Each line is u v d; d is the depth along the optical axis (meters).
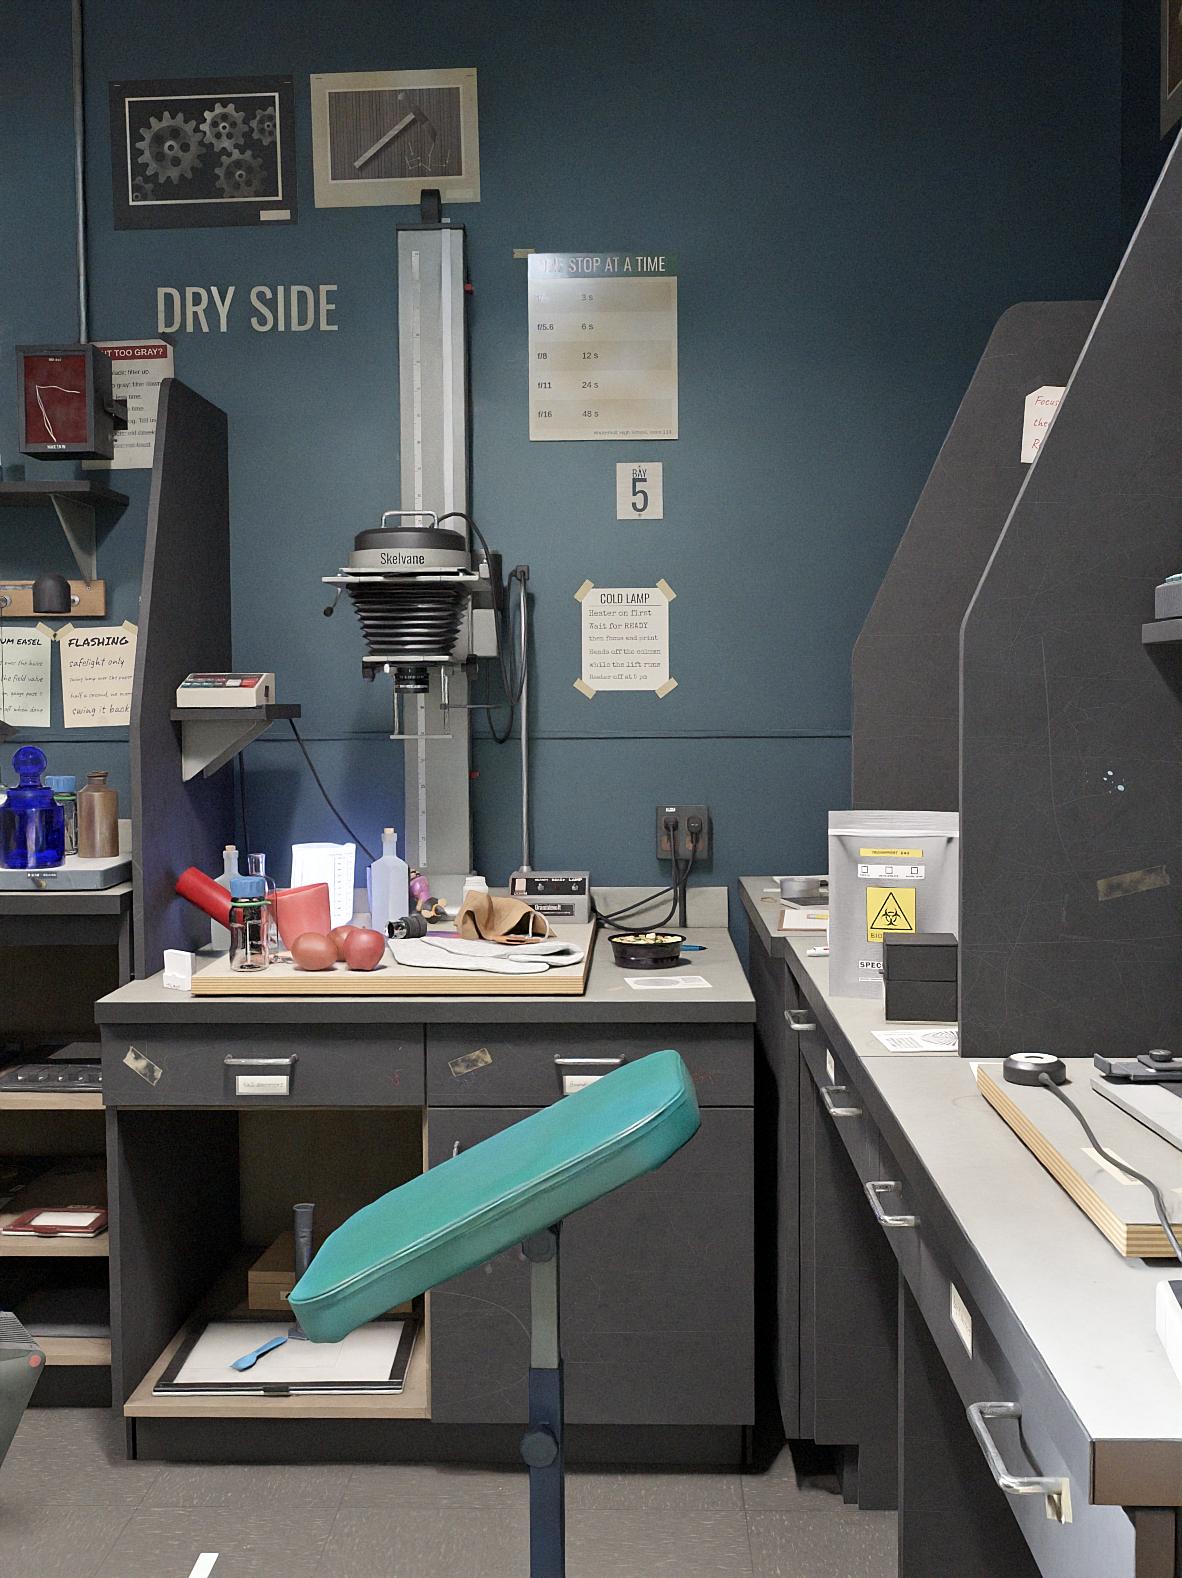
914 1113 1.411
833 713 3.284
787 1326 2.498
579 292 3.251
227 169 3.262
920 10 3.209
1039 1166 1.249
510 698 3.026
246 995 2.571
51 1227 2.840
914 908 1.920
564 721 3.300
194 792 3.028
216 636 3.191
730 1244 2.535
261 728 3.085
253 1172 3.353
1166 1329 0.885
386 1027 2.534
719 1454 2.641
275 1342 2.812
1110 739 1.606
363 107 3.248
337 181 3.257
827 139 3.227
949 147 3.221
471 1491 2.558
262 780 3.324
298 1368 2.723
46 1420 2.822
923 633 2.429
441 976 2.537
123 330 3.286
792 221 3.237
